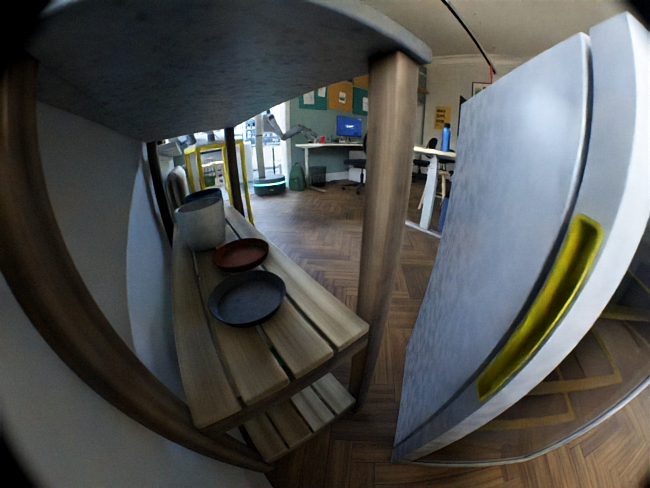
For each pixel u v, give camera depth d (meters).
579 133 0.067
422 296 1.077
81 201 0.138
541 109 0.104
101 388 0.078
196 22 0.066
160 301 0.419
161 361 0.275
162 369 0.262
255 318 0.324
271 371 0.248
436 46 3.186
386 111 0.183
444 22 2.132
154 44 0.068
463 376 0.222
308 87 0.294
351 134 3.457
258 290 0.387
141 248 0.383
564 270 0.096
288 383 0.247
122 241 0.272
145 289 0.338
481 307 0.227
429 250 1.532
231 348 0.273
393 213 0.237
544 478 0.212
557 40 1.092
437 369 0.336
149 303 0.335
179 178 0.910
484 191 0.257
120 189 0.291
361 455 0.442
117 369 0.090
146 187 0.540
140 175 0.471
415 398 0.420
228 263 0.468
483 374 0.172
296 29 0.107
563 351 0.095
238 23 0.083
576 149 0.074
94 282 0.149
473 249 0.287
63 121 0.073
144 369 0.133
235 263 0.469
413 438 0.321
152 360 0.241
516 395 0.132
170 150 0.785
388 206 0.228
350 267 1.322
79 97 0.064
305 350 0.282
